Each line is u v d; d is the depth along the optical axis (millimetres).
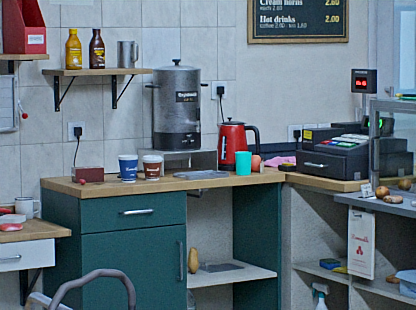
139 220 4912
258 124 5690
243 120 5645
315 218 5367
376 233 4979
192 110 5216
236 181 5122
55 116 5151
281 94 5742
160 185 4933
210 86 5535
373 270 4731
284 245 5361
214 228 5595
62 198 4926
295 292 5349
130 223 4892
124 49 5089
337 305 5478
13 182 5081
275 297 5351
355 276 4943
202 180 5035
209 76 5527
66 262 4930
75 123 5192
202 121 5530
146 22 5333
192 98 5210
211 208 5576
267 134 5722
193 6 5448
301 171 5219
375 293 5006
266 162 5500
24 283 5113
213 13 5506
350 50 5928
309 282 5384
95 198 4800
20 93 5059
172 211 4988
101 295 4855
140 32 5323
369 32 5963
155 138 5263
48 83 5120
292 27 5713
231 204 5631
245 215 5535
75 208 4813
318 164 5102
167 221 4980
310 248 5369
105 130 5280
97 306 4850
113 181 5004
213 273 5320
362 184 4929
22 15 5012
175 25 5410
